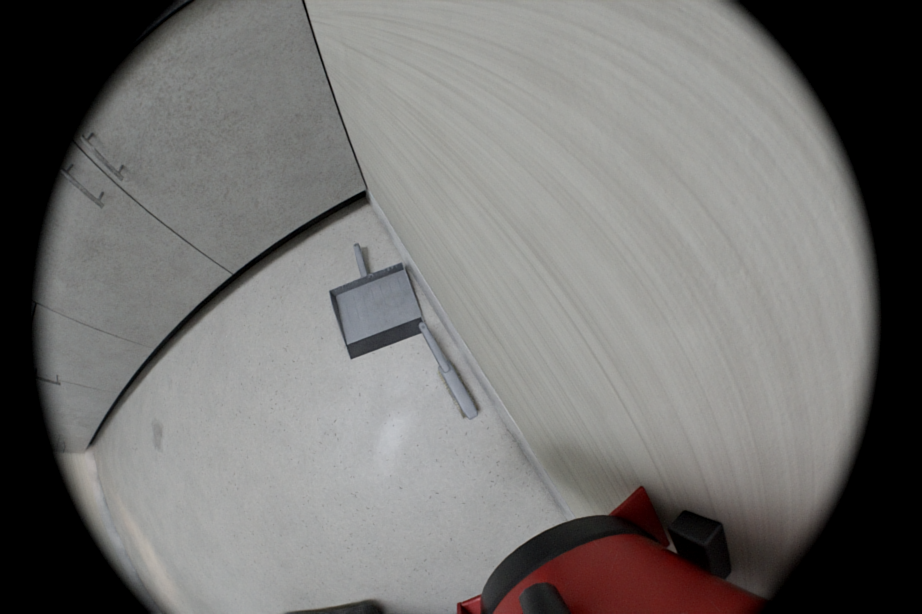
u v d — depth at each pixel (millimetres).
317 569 527
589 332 147
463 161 170
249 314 777
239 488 594
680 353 85
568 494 451
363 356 740
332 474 636
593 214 98
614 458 187
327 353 742
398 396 709
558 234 127
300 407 692
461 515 609
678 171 53
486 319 349
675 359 89
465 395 653
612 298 114
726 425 68
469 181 181
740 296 50
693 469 94
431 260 476
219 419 663
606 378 151
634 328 108
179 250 482
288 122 443
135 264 374
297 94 393
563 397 236
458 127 147
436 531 593
